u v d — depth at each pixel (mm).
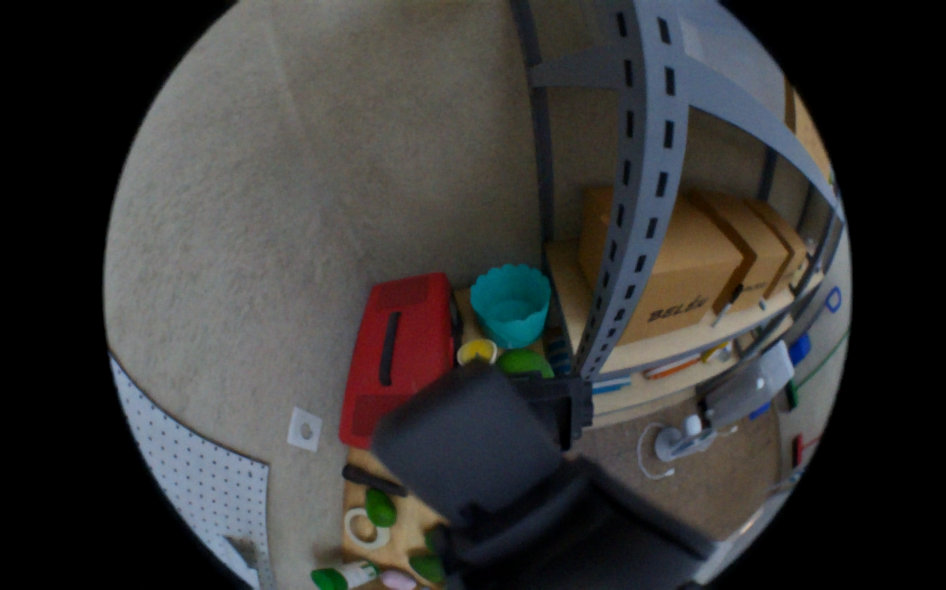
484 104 384
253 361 267
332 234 540
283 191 361
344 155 448
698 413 859
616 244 181
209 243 191
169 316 106
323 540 211
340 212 563
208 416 136
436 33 258
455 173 504
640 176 119
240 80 137
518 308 652
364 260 687
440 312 469
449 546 58
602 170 475
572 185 514
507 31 255
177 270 126
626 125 113
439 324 449
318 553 168
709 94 58
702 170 405
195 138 102
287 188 372
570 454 989
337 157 448
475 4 204
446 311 496
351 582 117
